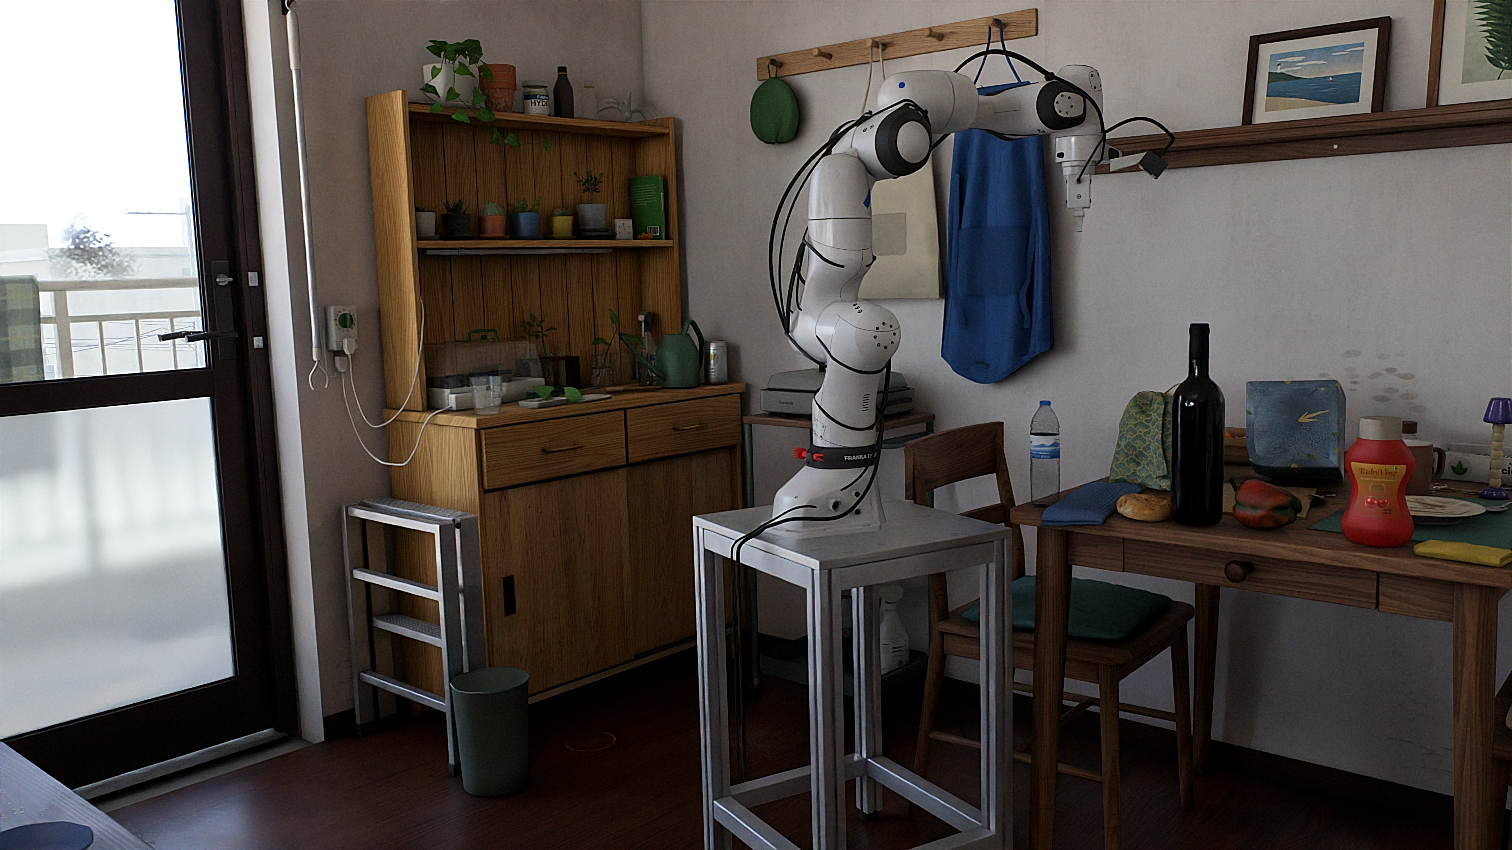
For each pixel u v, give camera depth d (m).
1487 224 2.241
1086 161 2.322
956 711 3.078
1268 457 2.142
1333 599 1.772
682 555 3.381
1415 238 2.323
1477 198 2.247
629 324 3.639
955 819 2.217
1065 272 2.810
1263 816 2.457
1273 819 2.443
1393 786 2.453
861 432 2.089
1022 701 3.007
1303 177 2.444
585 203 3.485
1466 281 2.274
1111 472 2.248
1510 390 2.247
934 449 2.484
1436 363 2.323
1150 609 2.338
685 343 3.349
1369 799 2.487
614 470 3.148
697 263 3.586
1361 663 2.476
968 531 2.052
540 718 3.111
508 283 3.302
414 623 2.958
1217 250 2.574
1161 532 1.871
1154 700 2.785
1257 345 2.541
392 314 2.992
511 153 3.283
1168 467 2.141
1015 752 2.316
